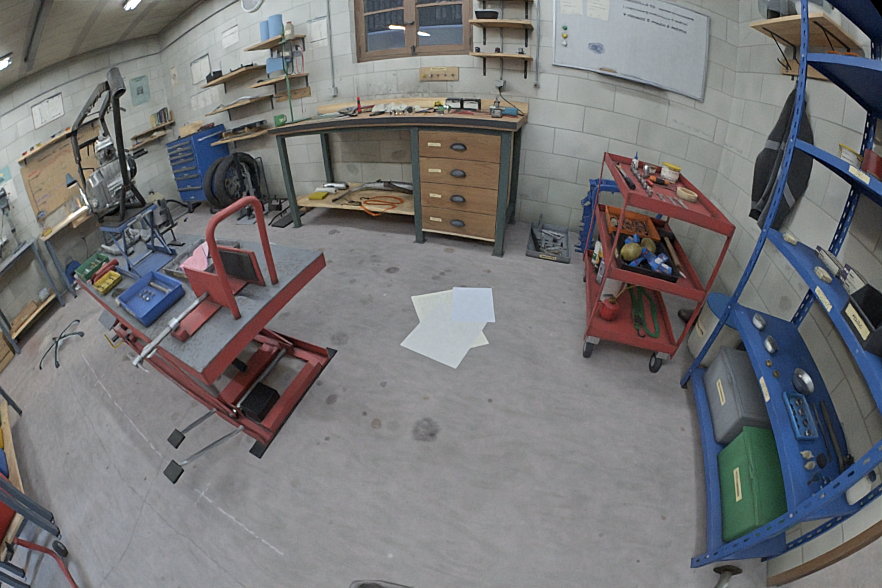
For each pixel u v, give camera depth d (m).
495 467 1.051
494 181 1.807
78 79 1.384
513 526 0.879
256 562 0.747
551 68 1.690
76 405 1.092
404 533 0.876
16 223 1.281
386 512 0.932
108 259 1.222
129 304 0.919
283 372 1.394
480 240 2.280
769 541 0.497
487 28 1.638
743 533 0.511
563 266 2.017
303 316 1.693
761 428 0.687
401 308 1.725
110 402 1.159
